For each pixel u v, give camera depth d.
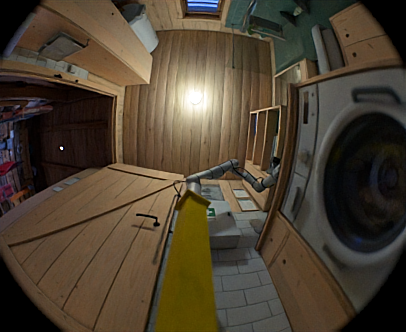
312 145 0.410
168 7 0.959
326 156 0.306
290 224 0.489
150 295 0.318
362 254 0.091
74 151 1.909
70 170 1.903
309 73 0.786
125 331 0.116
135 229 0.678
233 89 1.721
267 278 0.482
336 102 0.274
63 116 1.751
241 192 1.585
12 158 0.884
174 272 0.259
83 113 1.771
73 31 0.279
